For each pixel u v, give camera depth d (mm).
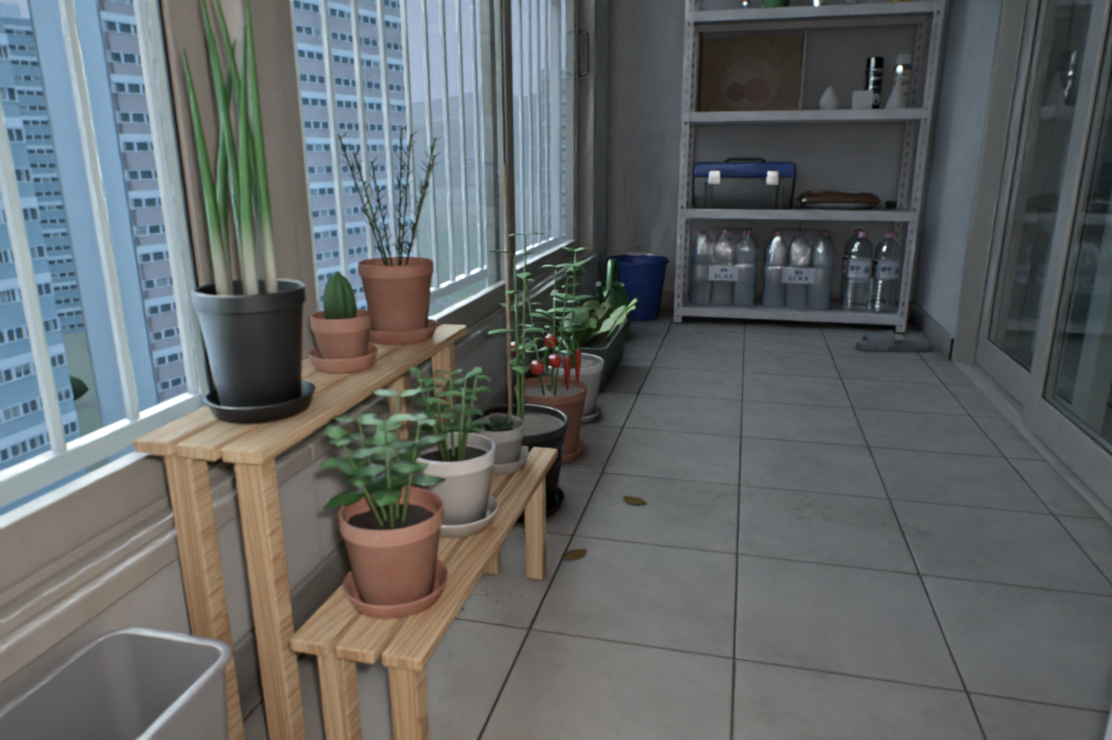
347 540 789
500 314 2013
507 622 1164
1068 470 1702
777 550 1370
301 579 1134
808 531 1439
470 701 996
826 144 3157
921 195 3123
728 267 3138
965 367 2518
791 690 1014
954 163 2726
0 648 657
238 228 775
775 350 2755
